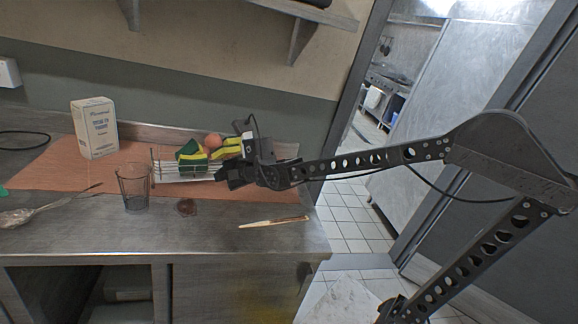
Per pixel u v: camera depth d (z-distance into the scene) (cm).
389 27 612.4
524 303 152.0
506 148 27.9
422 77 204.0
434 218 169.0
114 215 66.4
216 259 65.5
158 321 80.2
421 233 178.0
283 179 55.2
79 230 60.4
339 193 267.5
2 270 56.8
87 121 75.3
